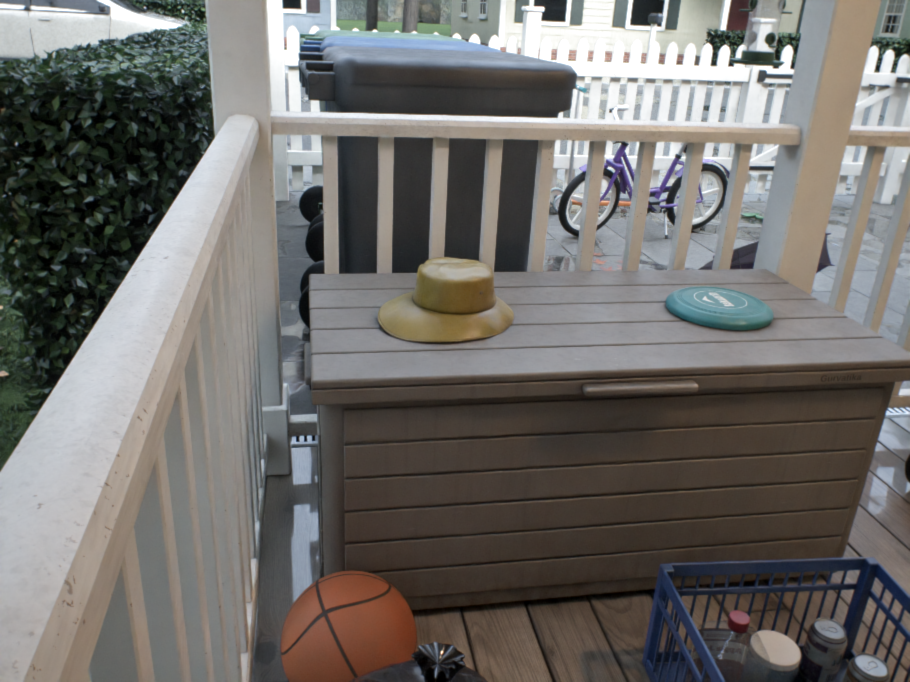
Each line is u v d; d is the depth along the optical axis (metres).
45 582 0.338
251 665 1.336
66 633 0.326
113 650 0.522
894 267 2.196
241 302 1.464
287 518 1.886
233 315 1.234
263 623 1.566
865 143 2.009
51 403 0.485
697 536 1.633
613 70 4.908
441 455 1.445
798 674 1.497
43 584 0.337
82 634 0.341
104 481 0.414
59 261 1.987
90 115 1.804
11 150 1.852
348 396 1.348
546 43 4.809
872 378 1.530
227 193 1.054
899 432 2.432
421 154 2.184
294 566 1.727
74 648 0.329
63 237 1.903
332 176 1.827
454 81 2.094
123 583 0.503
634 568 1.637
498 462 1.473
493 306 1.592
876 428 1.608
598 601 1.669
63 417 0.462
